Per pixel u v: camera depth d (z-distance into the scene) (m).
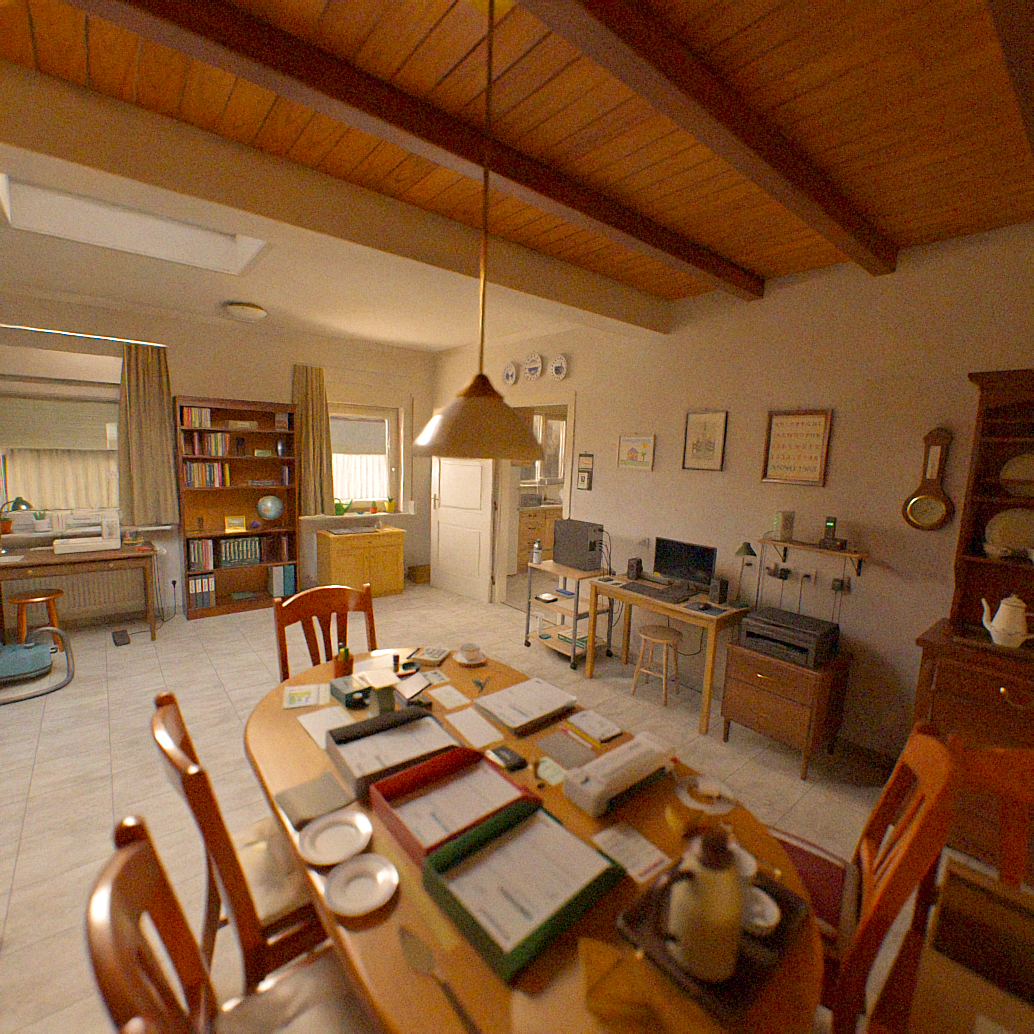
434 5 1.245
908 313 2.561
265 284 3.608
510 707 1.696
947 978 0.970
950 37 1.268
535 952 0.883
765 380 3.133
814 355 2.911
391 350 5.773
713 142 1.576
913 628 2.619
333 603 2.395
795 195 1.872
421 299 3.852
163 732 1.162
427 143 1.641
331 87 1.427
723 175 1.962
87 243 2.882
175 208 1.890
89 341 4.127
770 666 2.687
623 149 1.820
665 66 1.297
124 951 0.712
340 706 1.714
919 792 1.269
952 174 1.877
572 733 1.588
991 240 2.304
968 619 2.422
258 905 1.256
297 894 1.292
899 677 2.677
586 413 4.290
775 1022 0.792
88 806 2.230
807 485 2.964
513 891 0.994
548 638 4.152
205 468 4.520
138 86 1.568
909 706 2.649
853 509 2.803
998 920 1.095
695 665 3.620
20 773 2.423
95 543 3.893
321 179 2.057
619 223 2.231
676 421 3.631
